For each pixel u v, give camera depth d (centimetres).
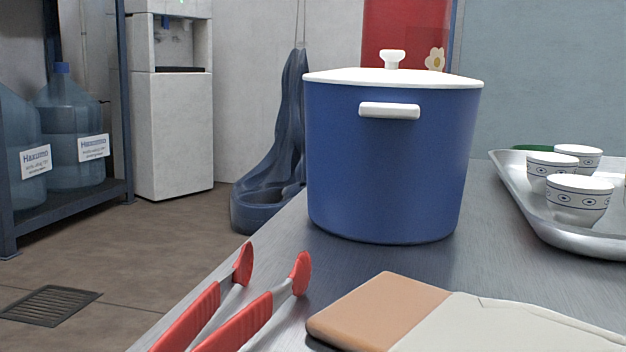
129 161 209.7
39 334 114.4
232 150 248.0
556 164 54.4
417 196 39.2
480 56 206.1
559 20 196.1
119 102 217.4
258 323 26.0
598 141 201.6
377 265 36.7
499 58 204.5
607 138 200.6
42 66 207.1
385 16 61.8
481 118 211.2
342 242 41.0
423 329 25.8
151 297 133.0
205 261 156.9
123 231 180.2
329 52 225.3
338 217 41.2
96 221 189.6
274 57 232.4
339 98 38.5
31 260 153.3
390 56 42.6
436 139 38.2
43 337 113.2
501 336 25.4
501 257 39.1
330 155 40.3
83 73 230.8
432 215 40.2
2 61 188.4
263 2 228.2
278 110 237.4
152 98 201.9
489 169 71.0
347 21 220.4
